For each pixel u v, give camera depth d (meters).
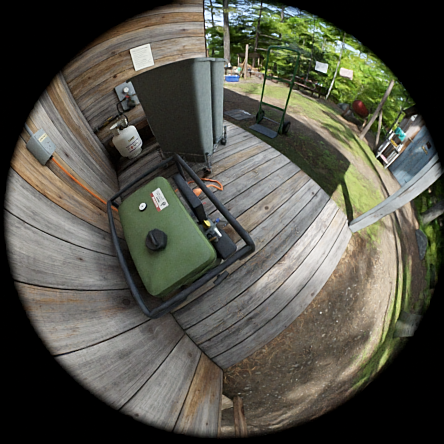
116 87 0.550
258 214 0.912
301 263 0.763
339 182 1.073
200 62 0.311
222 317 0.634
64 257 0.195
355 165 1.262
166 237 0.396
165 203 0.462
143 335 0.317
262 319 0.621
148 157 1.219
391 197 0.393
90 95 0.405
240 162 1.141
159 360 0.258
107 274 0.384
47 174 0.167
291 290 0.689
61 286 0.131
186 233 0.414
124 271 0.322
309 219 0.894
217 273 0.347
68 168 0.327
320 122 1.814
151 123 0.660
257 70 5.164
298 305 0.641
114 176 1.039
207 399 0.169
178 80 0.373
